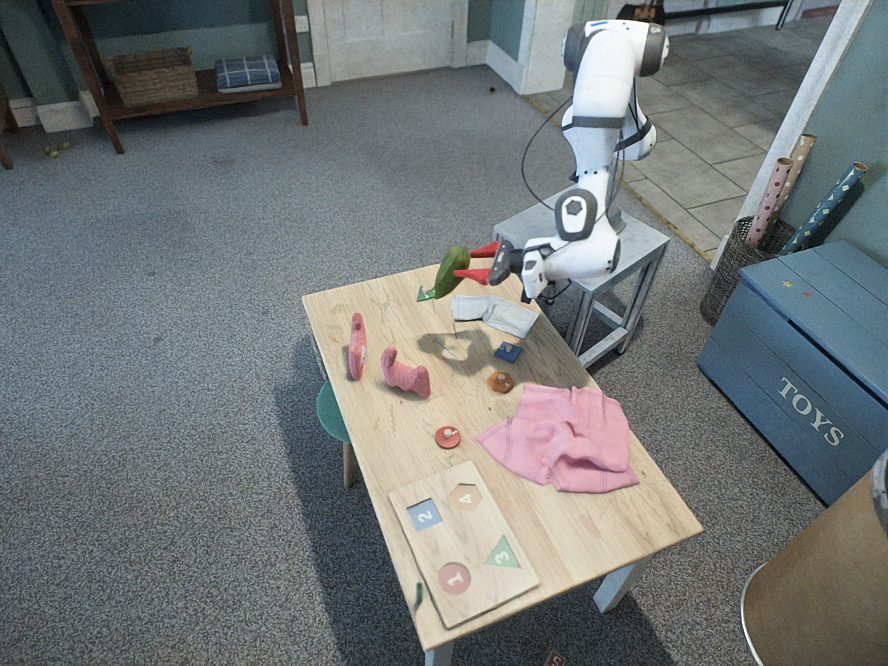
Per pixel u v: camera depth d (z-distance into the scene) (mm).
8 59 3007
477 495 1177
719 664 1449
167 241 2555
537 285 1145
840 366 1581
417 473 1214
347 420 1302
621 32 1126
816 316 1652
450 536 1108
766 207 1884
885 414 1487
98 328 2183
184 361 2083
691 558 1634
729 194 2944
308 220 2691
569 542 1120
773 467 1846
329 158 3079
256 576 1567
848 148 1877
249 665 1419
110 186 2841
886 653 1108
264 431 1887
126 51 3180
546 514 1159
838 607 1173
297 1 3326
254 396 1983
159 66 3144
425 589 1052
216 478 1766
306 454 1832
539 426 1282
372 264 2485
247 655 1434
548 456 1235
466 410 1330
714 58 4188
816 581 1231
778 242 2212
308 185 2895
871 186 1840
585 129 1167
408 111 3479
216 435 1871
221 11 3219
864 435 1557
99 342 2134
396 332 1495
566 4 3370
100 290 2327
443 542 1100
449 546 1095
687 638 1489
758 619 1442
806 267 1804
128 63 3080
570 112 1548
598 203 1121
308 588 1549
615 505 1176
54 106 3117
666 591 1569
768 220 1926
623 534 1134
